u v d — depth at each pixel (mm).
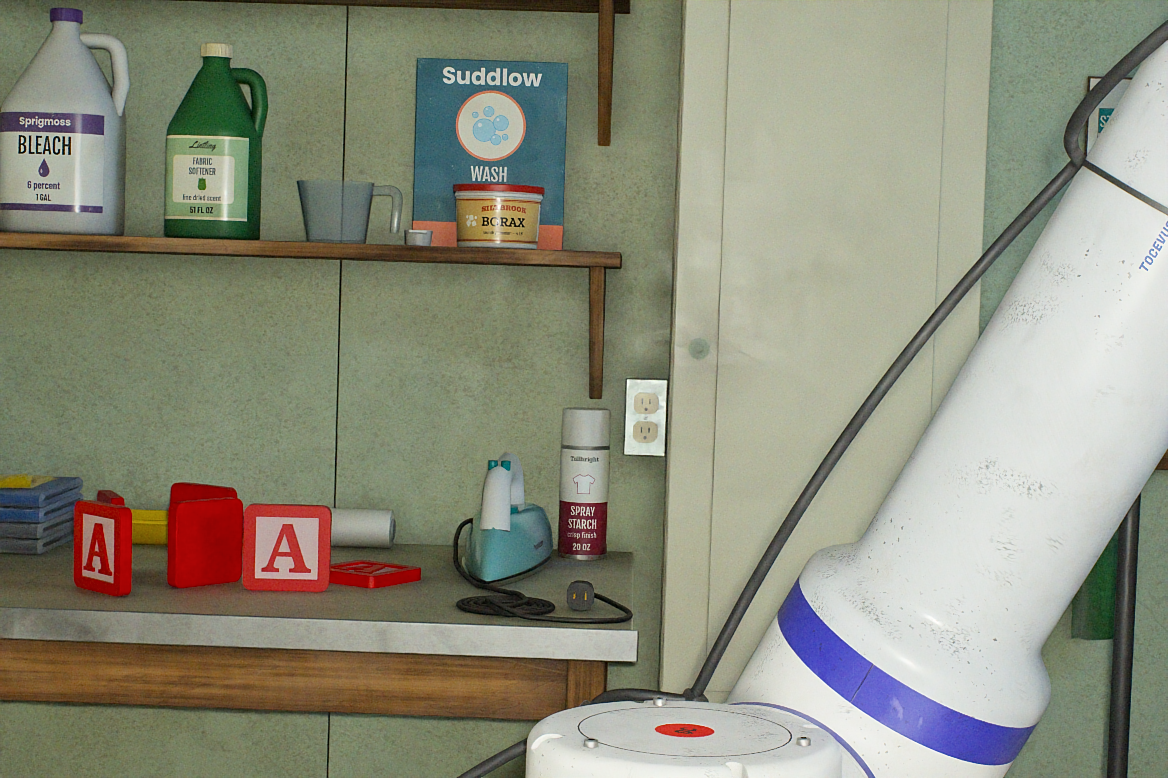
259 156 2549
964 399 1046
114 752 2728
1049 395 1009
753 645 2536
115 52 2530
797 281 2510
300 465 2701
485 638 2064
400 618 2091
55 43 2515
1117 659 1750
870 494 2522
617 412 2686
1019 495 1020
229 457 2703
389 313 2687
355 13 2667
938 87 2493
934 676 1029
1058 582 1041
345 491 2701
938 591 1041
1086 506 1022
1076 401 1004
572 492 2588
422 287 2684
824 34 2493
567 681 2102
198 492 2429
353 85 2672
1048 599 1044
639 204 2670
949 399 1062
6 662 2126
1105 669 2686
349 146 2676
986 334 1054
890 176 2500
